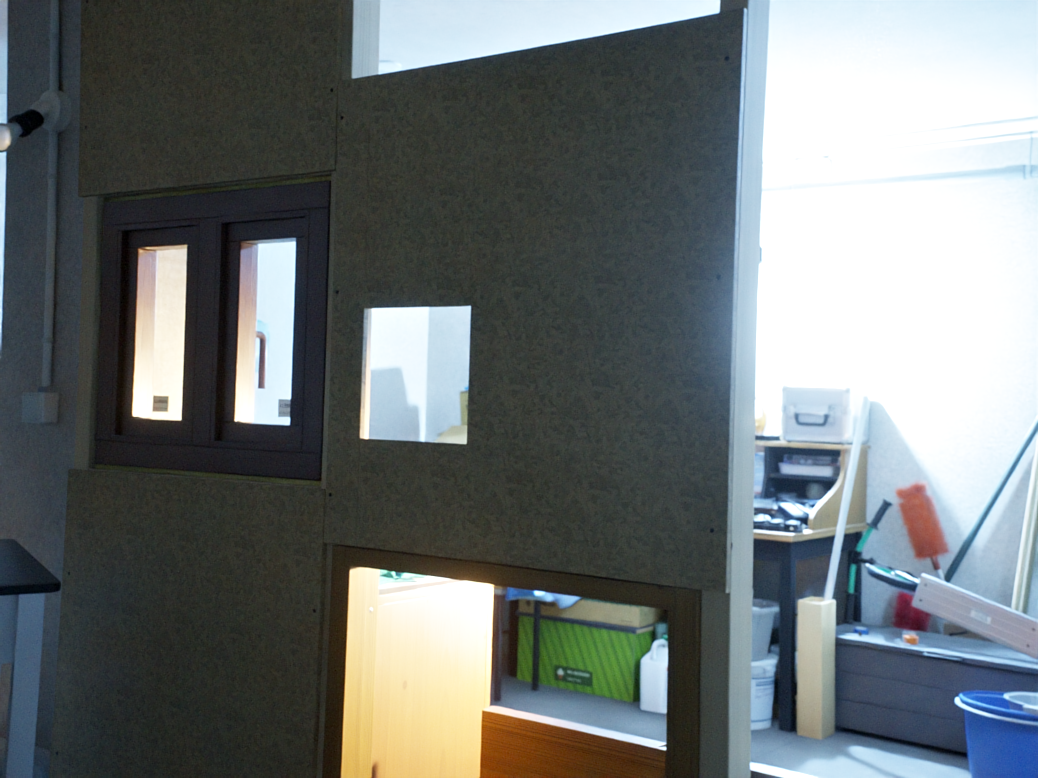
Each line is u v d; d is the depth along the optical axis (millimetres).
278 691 2210
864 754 4609
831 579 4886
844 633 4966
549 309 1903
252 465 2303
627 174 1831
